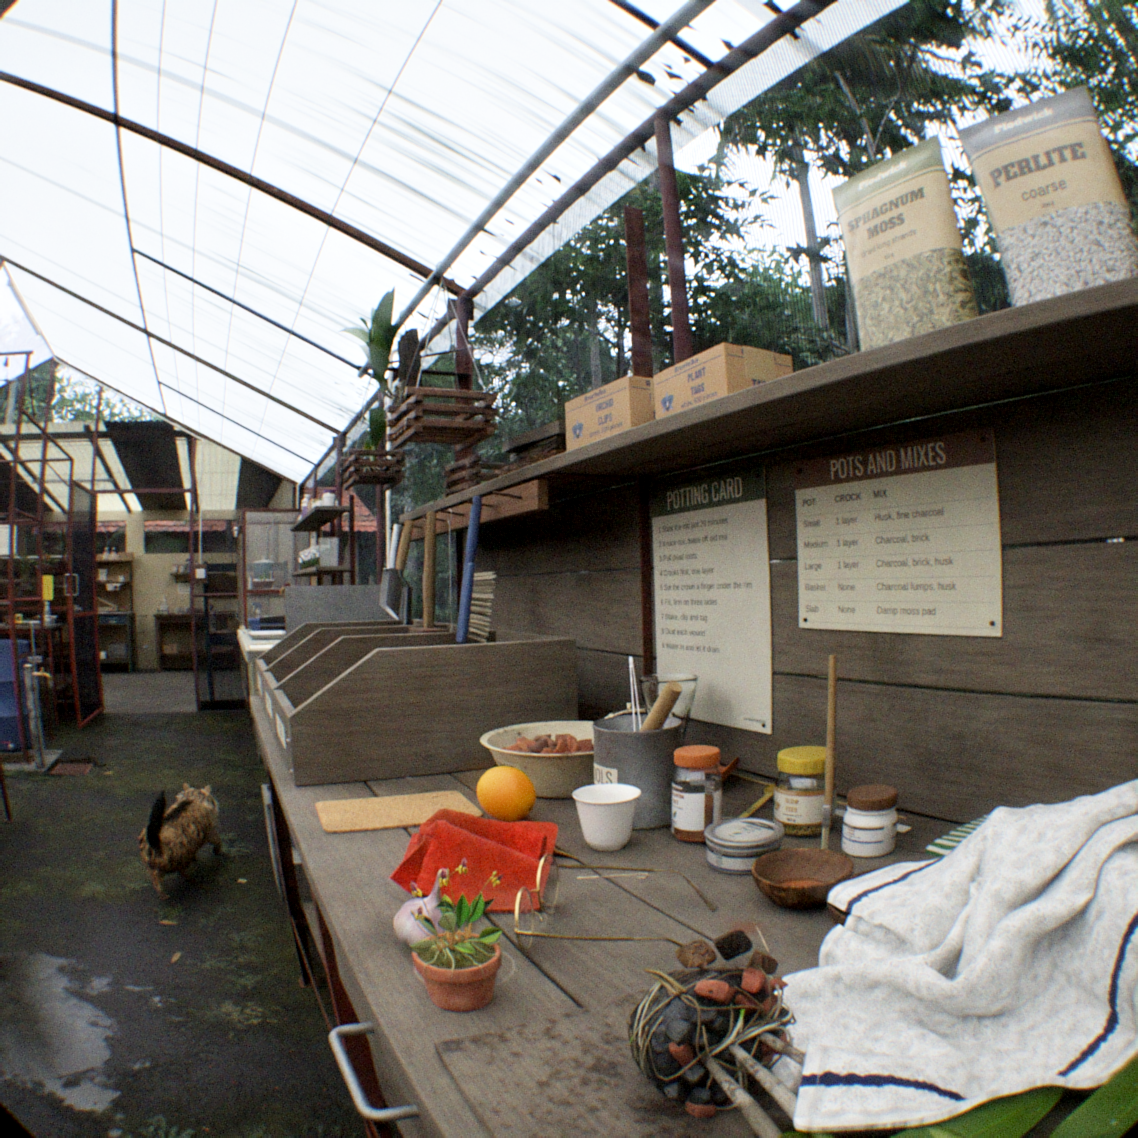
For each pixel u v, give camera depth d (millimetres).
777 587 927
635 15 1035
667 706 758
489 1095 290
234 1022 1392
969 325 471
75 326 4268
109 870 2209
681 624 1109
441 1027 371
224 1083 1116
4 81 1431
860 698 796
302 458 5366
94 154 1985
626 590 1255
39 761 3422
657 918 535
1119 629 502
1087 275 433
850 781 803
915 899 378
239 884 2324
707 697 1051
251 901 2188
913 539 725
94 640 5427
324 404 4110
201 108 1661
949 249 562
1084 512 538
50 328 4567
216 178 2054
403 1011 387
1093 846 285
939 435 692
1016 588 610
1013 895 312
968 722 657
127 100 1640
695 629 1078
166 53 1397
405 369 1450
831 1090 231
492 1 1134
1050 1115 190
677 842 718
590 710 1276
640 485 1186
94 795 3128
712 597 1042
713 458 1019
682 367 884
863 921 399
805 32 942
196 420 5730
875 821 614
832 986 342
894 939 379
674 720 838
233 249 2536
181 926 1886
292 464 5964
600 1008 384
